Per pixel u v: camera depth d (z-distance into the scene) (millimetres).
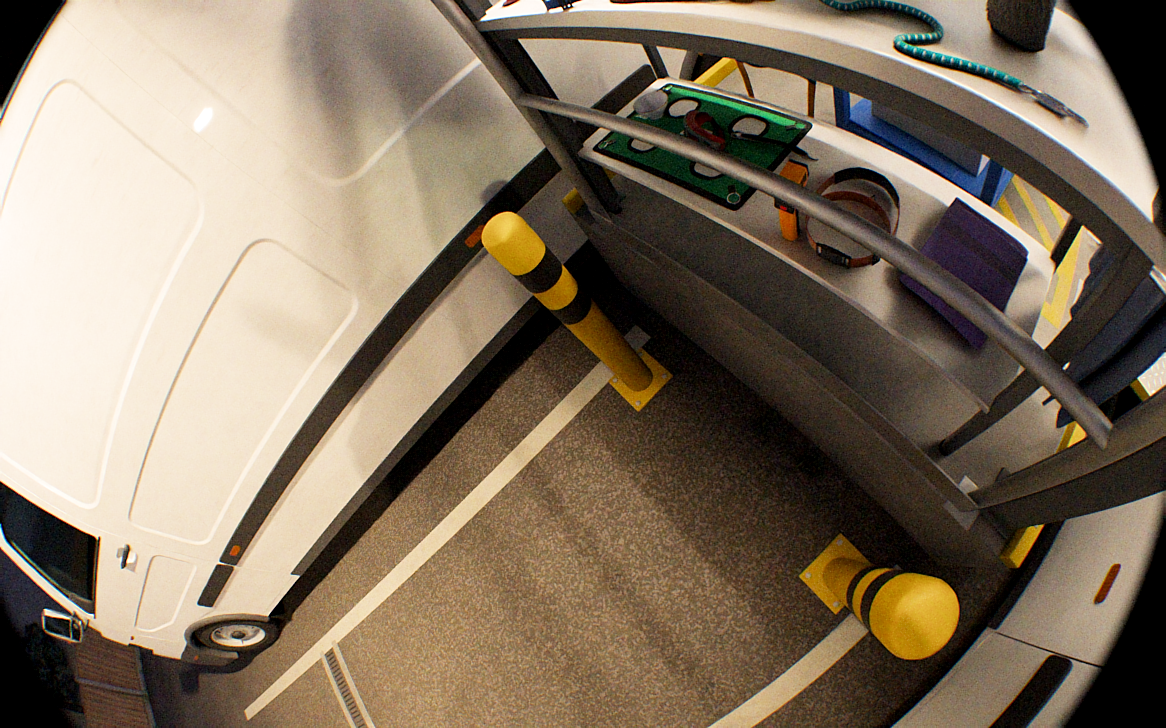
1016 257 463
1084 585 292
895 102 288
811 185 779
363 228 1198
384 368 1558
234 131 786
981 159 635
